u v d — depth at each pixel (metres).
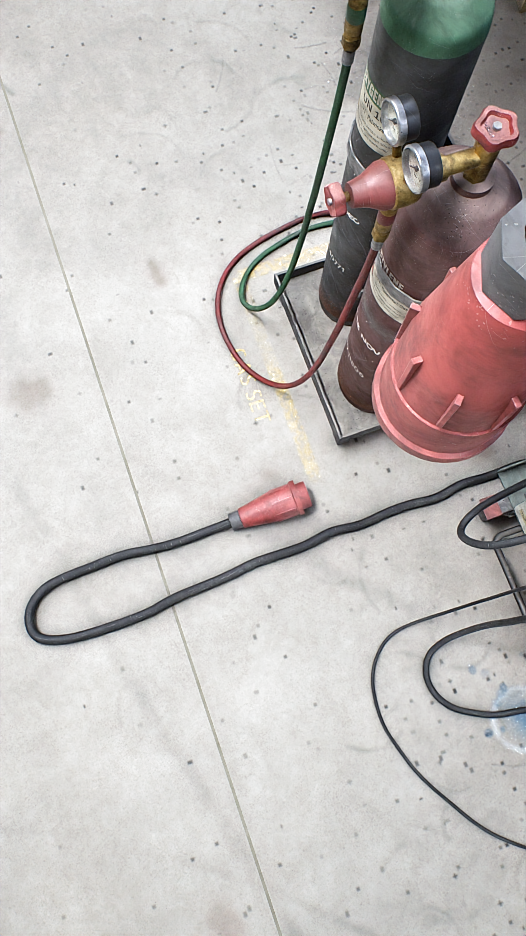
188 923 1.484
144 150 1.890
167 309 1.790
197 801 1.537
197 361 1.762
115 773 1.546
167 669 1.597
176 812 1.531
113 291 1.798
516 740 1.581
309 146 1.905
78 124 1.903
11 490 1.678
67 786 1.537
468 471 1.716
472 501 1.700
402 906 1.501
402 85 1.004
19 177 1.863
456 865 1.522
